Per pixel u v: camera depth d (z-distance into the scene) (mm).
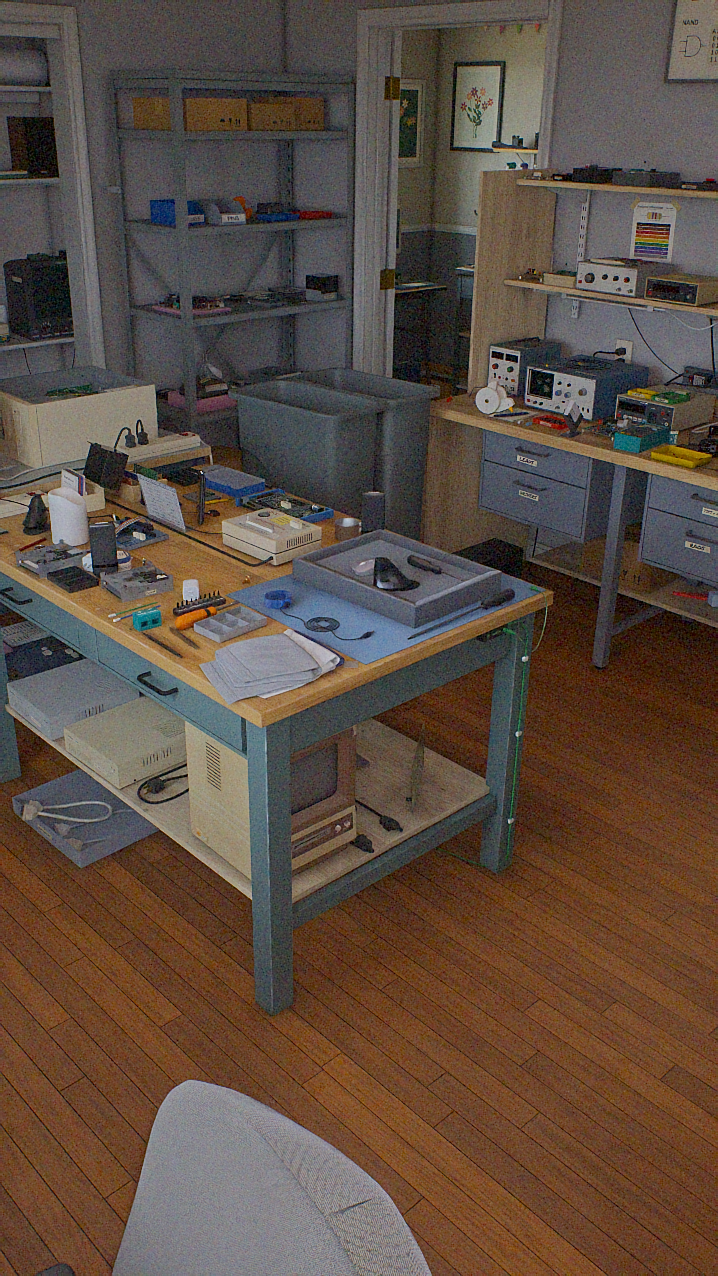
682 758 3323
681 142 3740
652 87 3760
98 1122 2107
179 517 2820
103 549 2511
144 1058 2250
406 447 3790
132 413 3334
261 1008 2379
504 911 2678
